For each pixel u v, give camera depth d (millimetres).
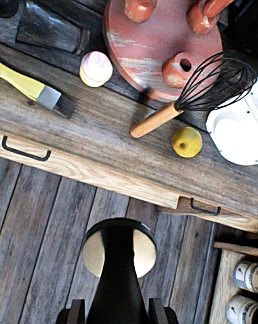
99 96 548
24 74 494
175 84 568
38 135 493
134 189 1279
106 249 203
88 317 150
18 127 481
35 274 1271
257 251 1377
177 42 598
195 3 632
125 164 555
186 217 1632
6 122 474
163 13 592
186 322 1558
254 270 1478
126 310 145
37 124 494
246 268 1531
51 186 1343
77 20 547
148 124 496
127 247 201
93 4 564
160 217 1562
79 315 141
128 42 548
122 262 184
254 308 1412
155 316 142
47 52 515
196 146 556
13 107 481
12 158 1083
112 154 546
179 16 608
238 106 540
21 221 1272
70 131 517
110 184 1235
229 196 653
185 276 1587
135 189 1281
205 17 586
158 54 574
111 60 567
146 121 499
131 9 535
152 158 581
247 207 672
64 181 1371
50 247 1311
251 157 587
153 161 581
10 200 1290
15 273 1237
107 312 144
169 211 1407
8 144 1083
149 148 580
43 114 501
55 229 1329
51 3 528
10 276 1227
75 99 528
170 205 1346
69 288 1338
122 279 168
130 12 542
